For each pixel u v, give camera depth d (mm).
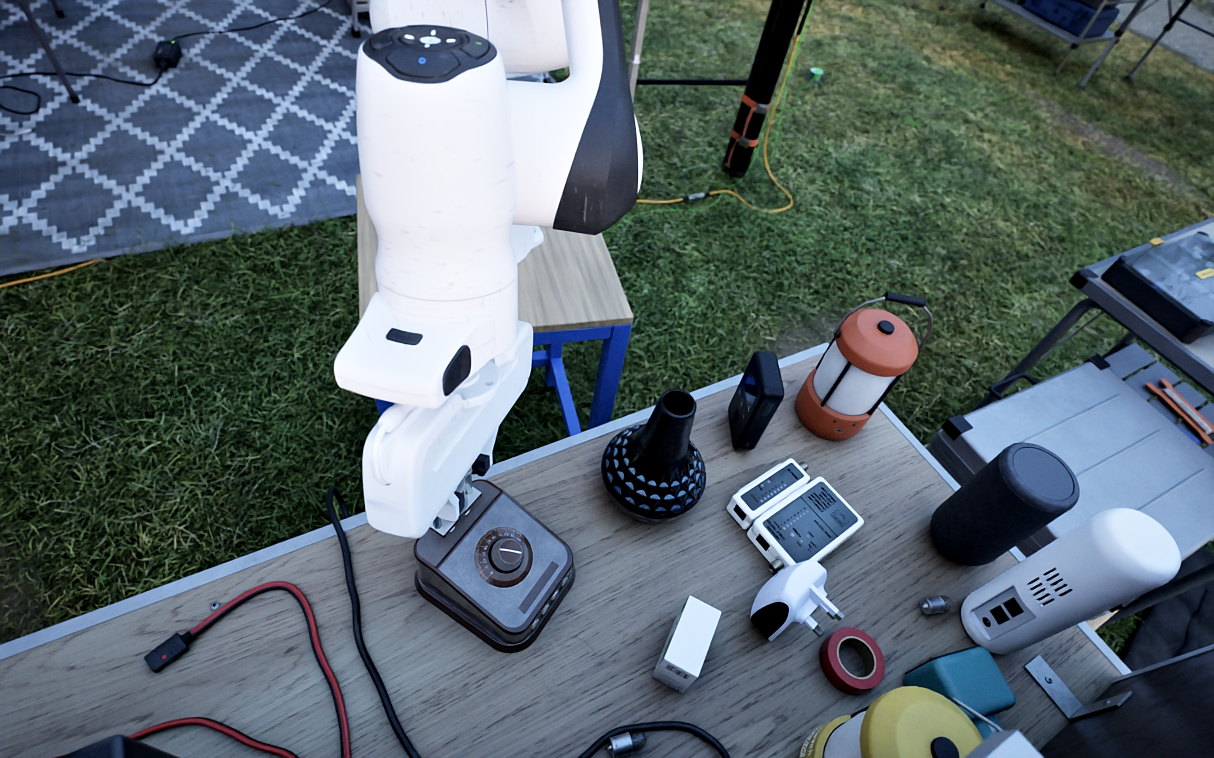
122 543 1255
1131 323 1044
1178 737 405
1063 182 2841
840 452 732
